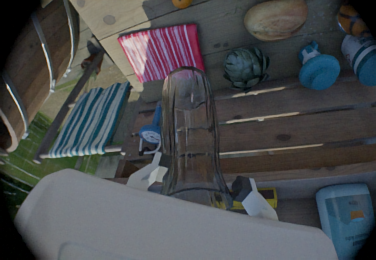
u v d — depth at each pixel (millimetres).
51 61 1066
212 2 398
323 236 116
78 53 1506
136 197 97
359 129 398
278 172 289
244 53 438
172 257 78
